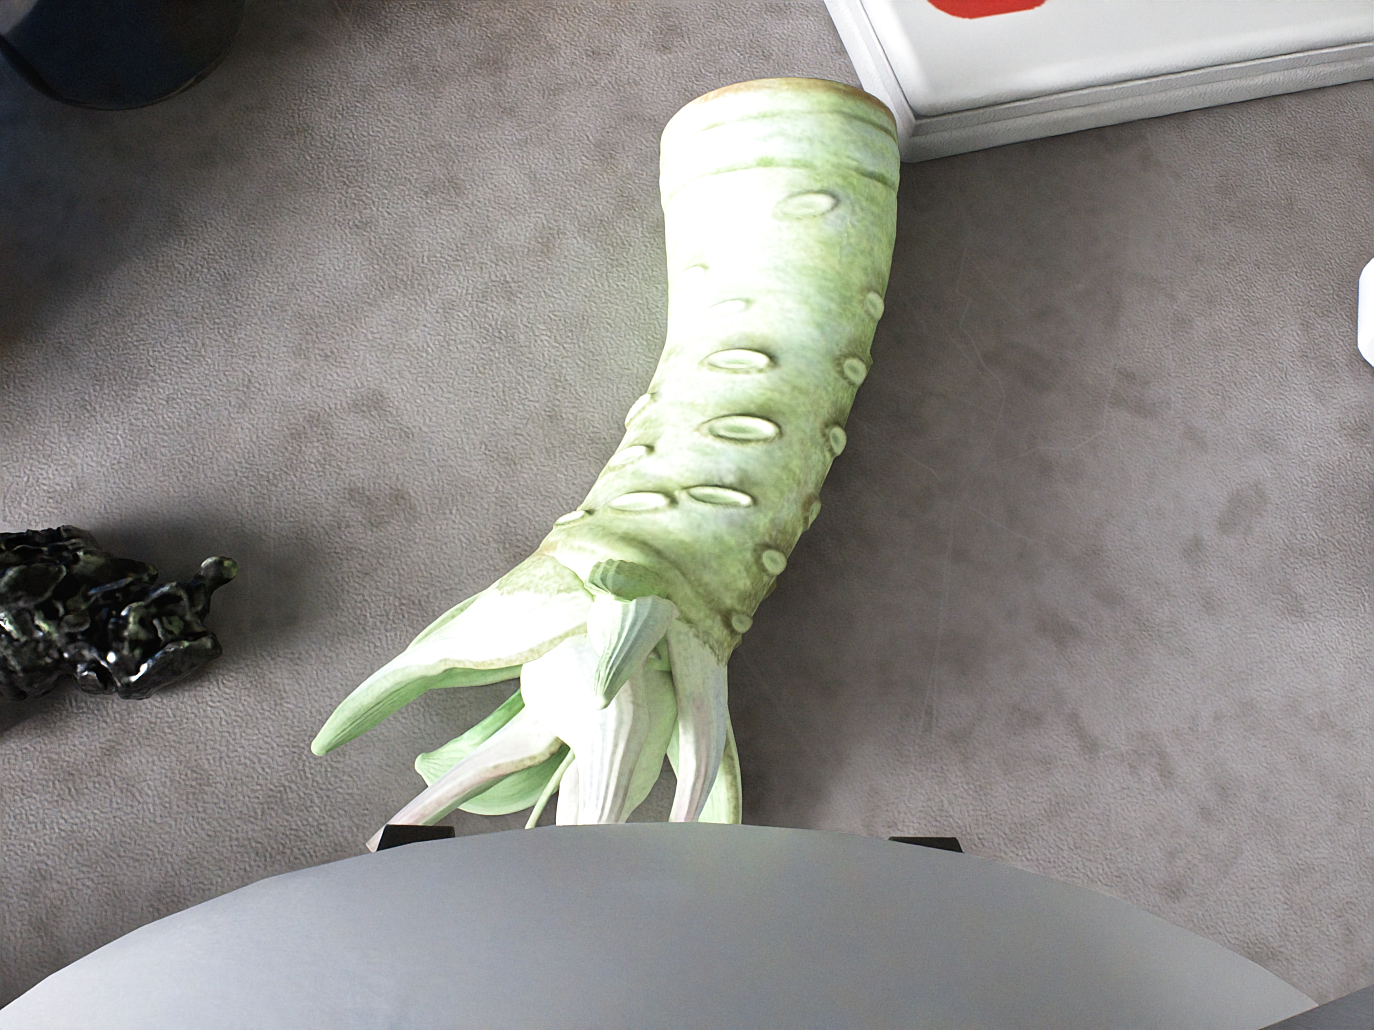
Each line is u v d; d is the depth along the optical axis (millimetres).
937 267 230
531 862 56
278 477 206
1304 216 242
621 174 230
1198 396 226
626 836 59
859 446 217
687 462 184
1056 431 221
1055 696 205
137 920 182
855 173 199
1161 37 230
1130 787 202
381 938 51
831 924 51
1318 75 247
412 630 200
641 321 221
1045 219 236
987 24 227
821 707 201
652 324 221
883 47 228
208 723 192
